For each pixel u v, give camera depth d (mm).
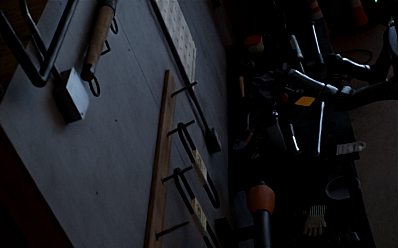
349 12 6278
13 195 1656
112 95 2327
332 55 3577
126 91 2482
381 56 3632
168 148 2725
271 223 3188
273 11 5048
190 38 3757
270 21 5090
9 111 1607
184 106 3243
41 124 1752
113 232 2013
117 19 2608
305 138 3765
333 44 6235
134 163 2355
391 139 4961
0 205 1675
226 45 4896
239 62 4642
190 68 3556
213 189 2950
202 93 3699
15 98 1653
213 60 4262
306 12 6575
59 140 1830
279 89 3444
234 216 3636
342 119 3783
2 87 1616
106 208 2013
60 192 1752
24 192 1651
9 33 1533
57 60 1959
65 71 1936
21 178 1629
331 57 3572
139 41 2814
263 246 2980
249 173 3622
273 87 3454
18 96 1671
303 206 4432
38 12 1961
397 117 5129
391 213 4404
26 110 1692
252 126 4020
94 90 2178
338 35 6307
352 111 5375
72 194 1817
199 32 4077
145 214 2321
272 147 3672
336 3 6517
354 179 3630
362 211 3742
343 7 6536
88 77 2049
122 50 2565
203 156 3336
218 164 3605
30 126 1690
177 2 3688
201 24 4206
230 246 3235
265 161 3728
